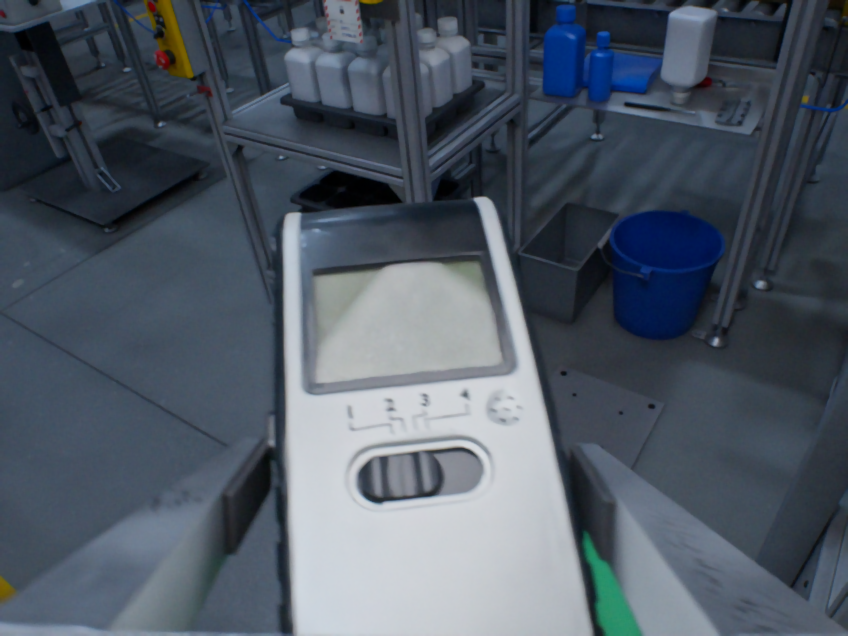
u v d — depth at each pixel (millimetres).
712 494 1380
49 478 1561
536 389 151
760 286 1862
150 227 2425
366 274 172
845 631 83
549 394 152
